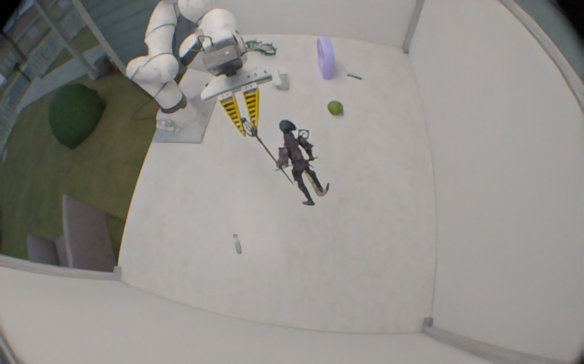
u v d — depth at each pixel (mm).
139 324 415
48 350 137
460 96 618
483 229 497
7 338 79
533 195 308
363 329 697
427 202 818
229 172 903
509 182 398
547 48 158
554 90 196
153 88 742
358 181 861
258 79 441
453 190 688
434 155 849
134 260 814
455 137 678
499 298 368
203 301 757
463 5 437
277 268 782
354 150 901
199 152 943
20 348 90
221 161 921
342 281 755
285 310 736
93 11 1050
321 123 949
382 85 1008
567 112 173
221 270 789
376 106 967
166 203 881
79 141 1974
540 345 177
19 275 271
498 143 440
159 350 324
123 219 1604
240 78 438
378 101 976
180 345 381
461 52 553
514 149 374
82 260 937
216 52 353
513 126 369
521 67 285
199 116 984
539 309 223
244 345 475
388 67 1052
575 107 145
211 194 880
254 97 460
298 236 812
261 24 1120
